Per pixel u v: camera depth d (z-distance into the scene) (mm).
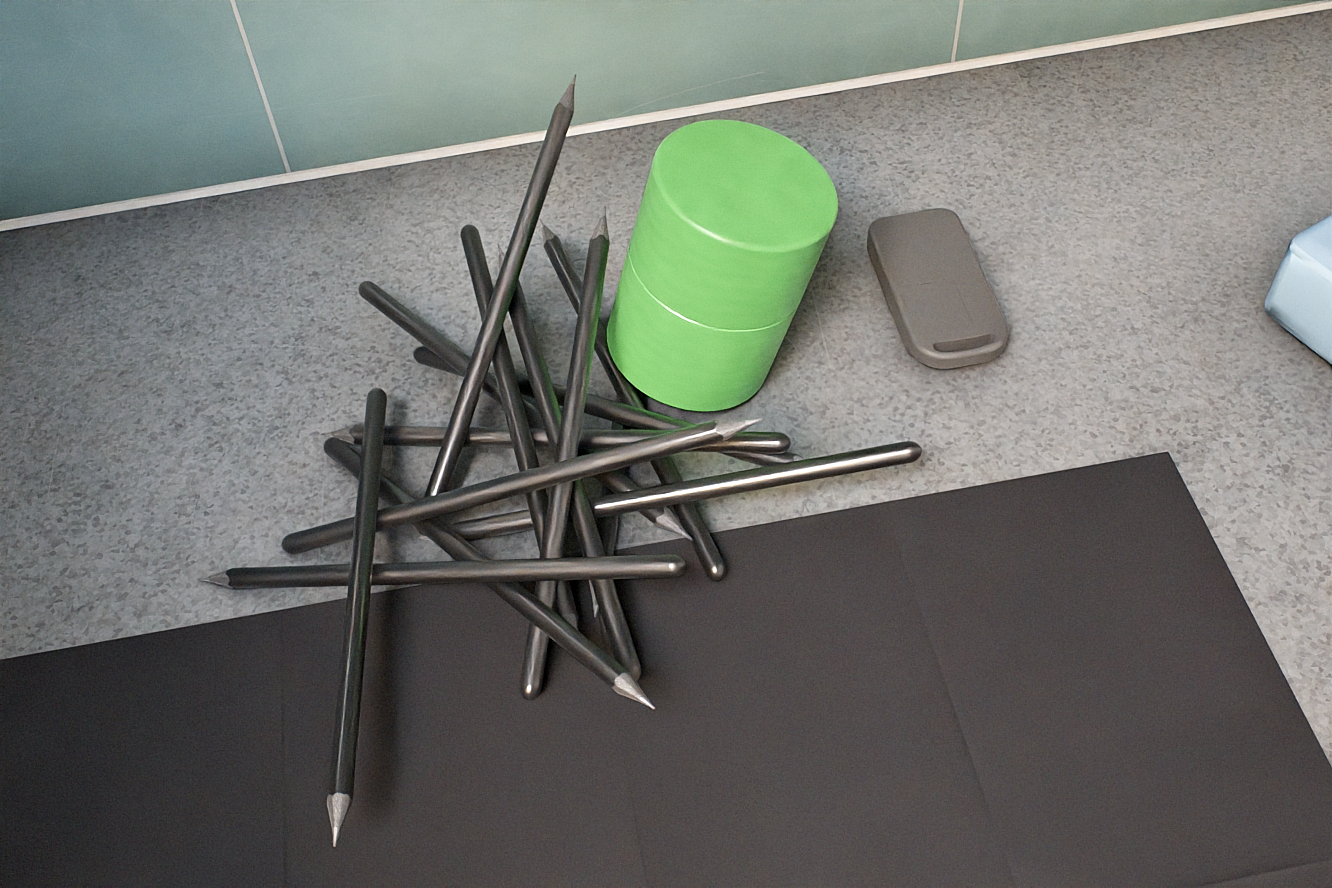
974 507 484
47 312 561
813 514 486
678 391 497
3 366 544
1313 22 645
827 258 563
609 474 482
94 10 527
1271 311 527
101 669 458
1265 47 635
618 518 482
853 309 545
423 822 421
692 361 484
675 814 420
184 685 453
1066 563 469
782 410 515
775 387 522
